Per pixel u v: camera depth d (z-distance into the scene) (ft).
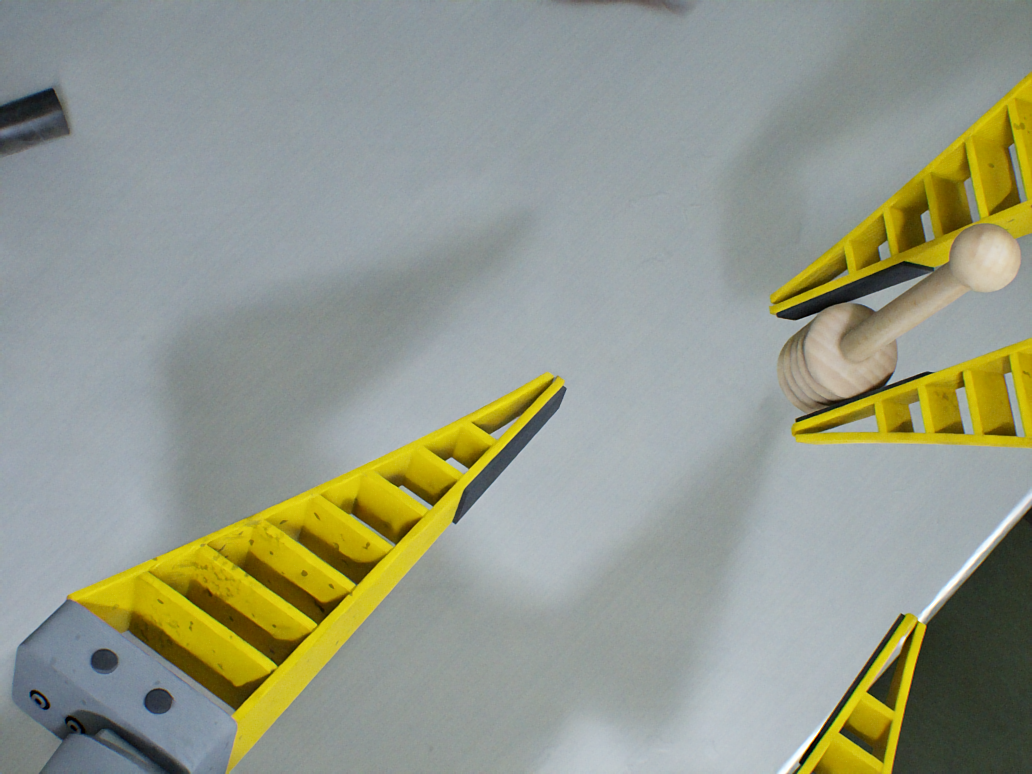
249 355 2.265
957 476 2.238
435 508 1.371
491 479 1.427
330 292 2.284
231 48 2.359
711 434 2.247
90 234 2.299
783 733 2.164
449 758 2.154
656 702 2.171
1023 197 2.322
